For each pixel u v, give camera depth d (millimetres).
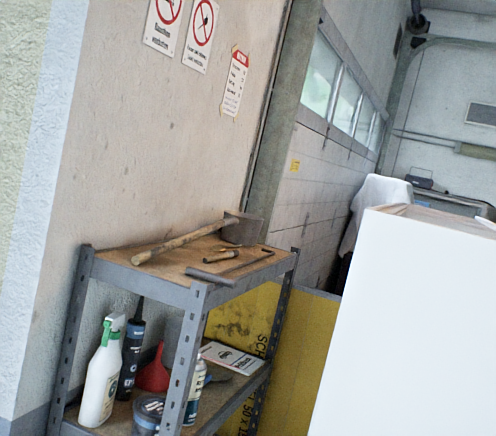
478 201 5588
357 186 4608
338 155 3472
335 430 1397
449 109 5656
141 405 1241
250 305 1933
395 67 5401
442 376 1303
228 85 1740
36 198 1100
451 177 5669
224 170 1891
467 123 5544
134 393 1443
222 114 1752
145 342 1656
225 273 1282
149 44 1261
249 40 1814
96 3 1062
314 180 3003
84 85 1087
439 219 2753
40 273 1107
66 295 1209
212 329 2005
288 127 2121
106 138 1201
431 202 5748
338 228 4225
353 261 1371
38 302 1124
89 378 1224
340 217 4189
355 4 3110
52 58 1074
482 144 5556
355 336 1370
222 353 1839
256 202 2175
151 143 1391
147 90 1309
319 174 3085
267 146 2151
